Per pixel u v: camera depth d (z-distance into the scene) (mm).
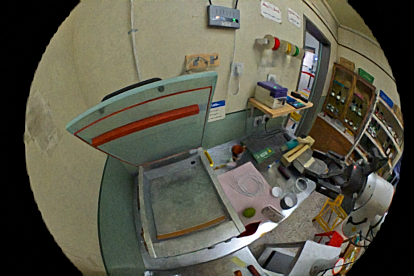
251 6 338
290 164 775
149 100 182
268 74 672
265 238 957
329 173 151
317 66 1076
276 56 610
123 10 164
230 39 461
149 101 182
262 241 933
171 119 239
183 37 385
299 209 1151
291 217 1094
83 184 225
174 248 249
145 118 218
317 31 518
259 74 660
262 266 593
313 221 899
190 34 386
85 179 248
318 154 223
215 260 348
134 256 262
